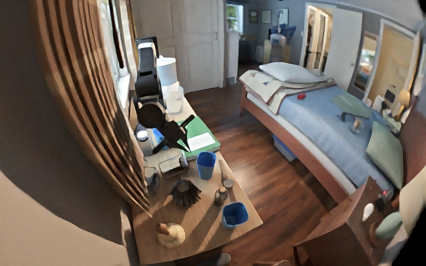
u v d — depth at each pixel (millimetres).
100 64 233
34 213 75
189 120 447
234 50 2521
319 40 4230
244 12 3732
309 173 1034
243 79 1549
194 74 2498
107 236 205
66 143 204
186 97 2528
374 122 522
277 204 887
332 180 645
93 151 168
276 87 1200
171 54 2160
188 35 2106
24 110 111
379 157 294
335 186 607
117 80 993
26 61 115
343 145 592
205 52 2338
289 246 558
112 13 225
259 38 4285
